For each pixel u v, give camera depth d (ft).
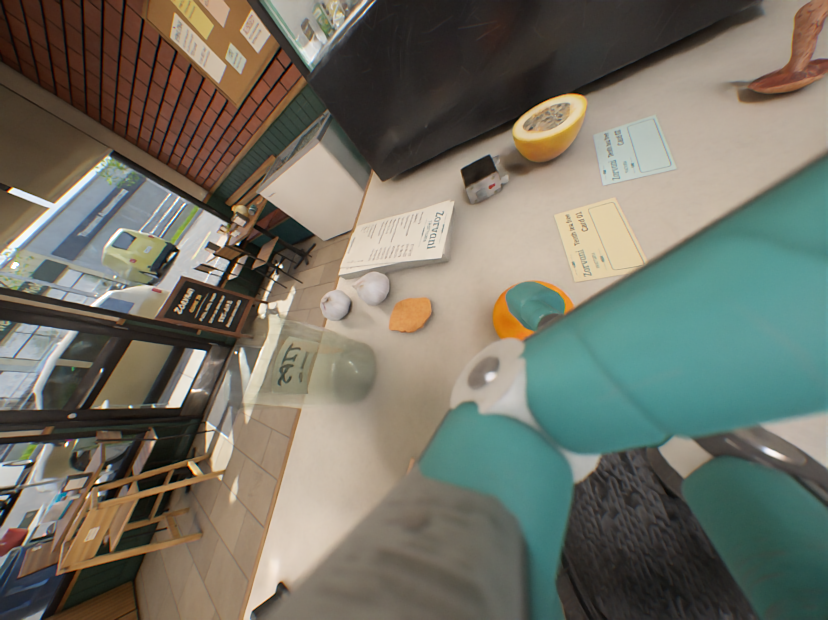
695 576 0.285
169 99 5.696
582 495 0.376
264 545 0.788
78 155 6.083
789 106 0.487
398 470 0.645
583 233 0.636
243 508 5.019
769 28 0.578
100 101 5.902
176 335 7.785
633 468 0.356
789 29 0.550
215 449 6.796
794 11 0.560
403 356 0.807
